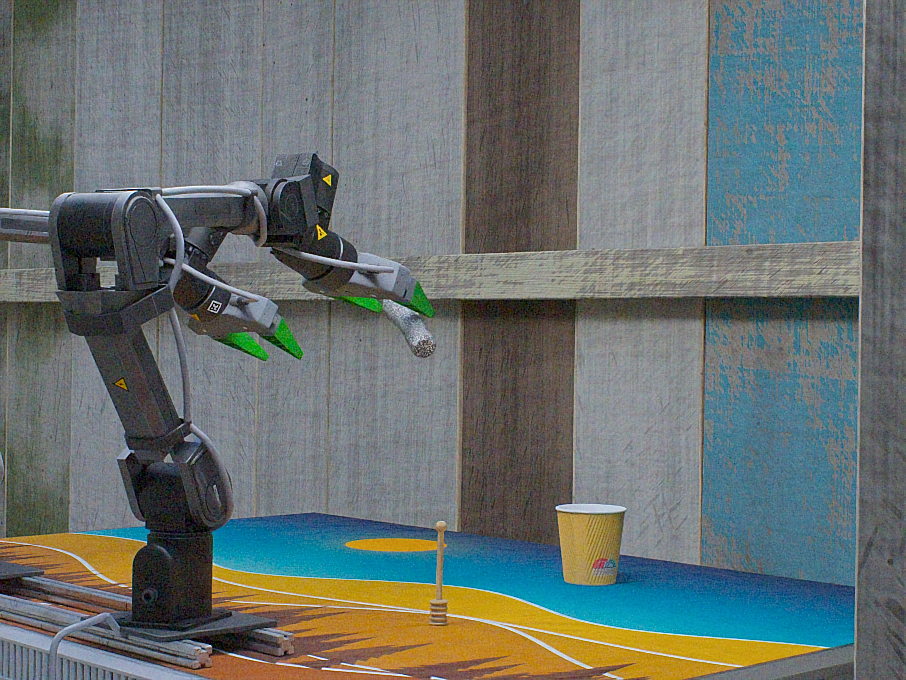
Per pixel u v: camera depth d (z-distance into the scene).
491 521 2.671
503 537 2.651
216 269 3.128
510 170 2.649
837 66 2.214
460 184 2.729
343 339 2.936
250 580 2.066
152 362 1.548
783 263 2.215
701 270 2.313
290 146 3.051
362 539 2.493
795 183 2.259
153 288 1.524
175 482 1.605
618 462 2.479
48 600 1.882
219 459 1.600
